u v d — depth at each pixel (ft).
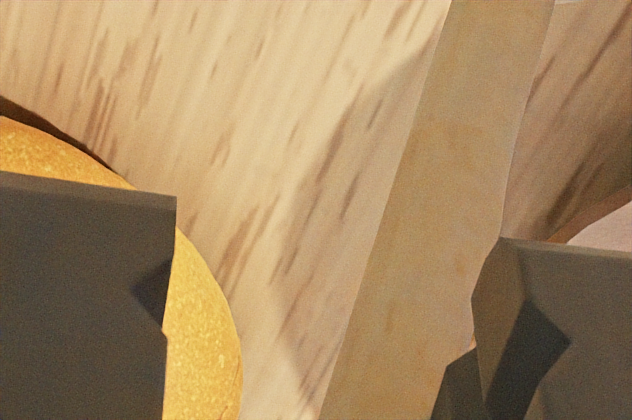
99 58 0.575
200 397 0.600
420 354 0.269
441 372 0.270
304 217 0.605
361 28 0.534
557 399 0.198
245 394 0.691
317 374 0.669
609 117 0.533
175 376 0.586
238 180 0.600
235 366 0.620
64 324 0.192
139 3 0.552
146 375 0.188
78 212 0.207
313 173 0.587
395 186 0.304
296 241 0.615
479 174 0.302
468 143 0.306
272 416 0.697
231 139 0.586
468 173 0.300
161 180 0.611
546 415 0.195
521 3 0.338
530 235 0.580
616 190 0.554
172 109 0.583
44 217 0.205
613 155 0.544
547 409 0.196
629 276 0.218
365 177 0.582
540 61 0.524
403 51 0.536
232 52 0.556
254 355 0.671
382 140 0.567
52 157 0.569
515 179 0.563
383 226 0.296
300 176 0.590
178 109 0.583
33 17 0.570
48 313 0.192
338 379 0.269
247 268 0.634
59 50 0.578
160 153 0.601
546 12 0.345
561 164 0.553
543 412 0.197
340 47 0.542
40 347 0.188
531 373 0.214
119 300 0.196
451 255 0.286
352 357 0.271
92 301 0.195
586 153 0.546
